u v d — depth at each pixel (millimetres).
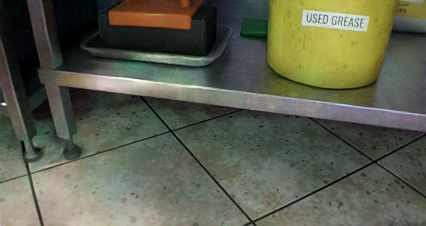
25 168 704
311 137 797
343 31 508
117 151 755
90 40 682
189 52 645
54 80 632
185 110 895
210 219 598
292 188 660
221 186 668
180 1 643
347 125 837
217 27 743
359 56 531
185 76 598
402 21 788
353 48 522
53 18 603
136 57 640
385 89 561
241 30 761
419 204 615
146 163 722
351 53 526
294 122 849
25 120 676
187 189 660
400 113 505
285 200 634
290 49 560
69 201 630
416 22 782
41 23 586
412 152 745
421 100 531
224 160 731
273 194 647
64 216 599
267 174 694
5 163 716
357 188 656
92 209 615
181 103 924
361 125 836
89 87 620
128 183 672
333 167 709
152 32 640
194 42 633
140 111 891
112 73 609
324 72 547
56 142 780
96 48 640
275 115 875
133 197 641
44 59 621
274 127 831
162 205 625
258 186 665
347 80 551
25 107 672
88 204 625
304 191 653
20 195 639
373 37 520
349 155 741
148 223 590
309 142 781
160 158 736
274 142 782
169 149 762
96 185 667
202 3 683
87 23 1021
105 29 656
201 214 608
